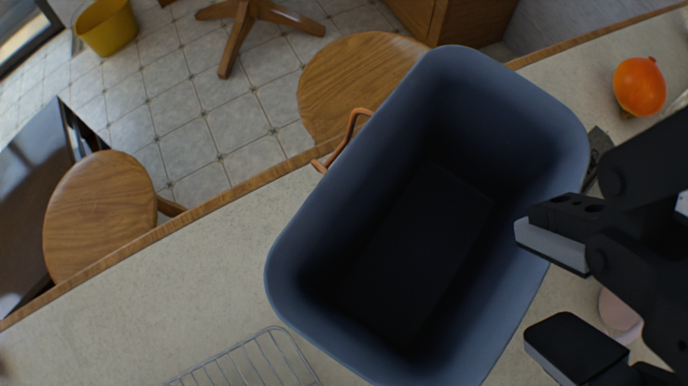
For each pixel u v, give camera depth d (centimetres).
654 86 32.5
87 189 65.8
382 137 22.7
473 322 20.2
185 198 131.5
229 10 152.9
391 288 32.1
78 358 28.7
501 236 25.9
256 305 31.7
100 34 141.4
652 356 29.1
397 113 23.0
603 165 6.2
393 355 22.2
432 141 33.1
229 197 35.1
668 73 43.2
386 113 22.5
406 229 33.9
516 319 18.2
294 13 150.9
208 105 145.4
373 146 22.3
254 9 147.0
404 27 160.7
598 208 8.5
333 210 21.5
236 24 145.4
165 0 165.9
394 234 33.7
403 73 75.3
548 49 42.6
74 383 27.6
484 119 27.3
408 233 33.7
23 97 151.9
